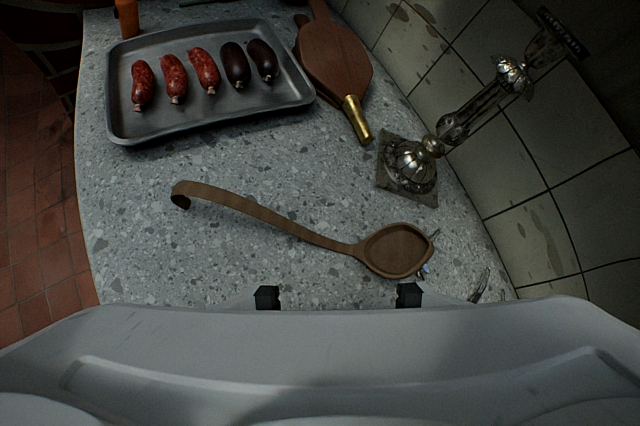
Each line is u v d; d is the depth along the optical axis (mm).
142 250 271
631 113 194
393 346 63
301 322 77
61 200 966
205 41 394
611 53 190
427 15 377
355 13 514
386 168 407
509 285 440
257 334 71
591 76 210
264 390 51
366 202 388
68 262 912
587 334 50
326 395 51
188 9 417
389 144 422
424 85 460
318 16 413
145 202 287
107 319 75
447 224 430
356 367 56
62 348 52
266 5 488
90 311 77
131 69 305
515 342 57
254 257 310
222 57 359
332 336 69
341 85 413
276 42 417
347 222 366
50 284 847
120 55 327
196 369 56
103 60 322
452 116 315
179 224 293
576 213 297
